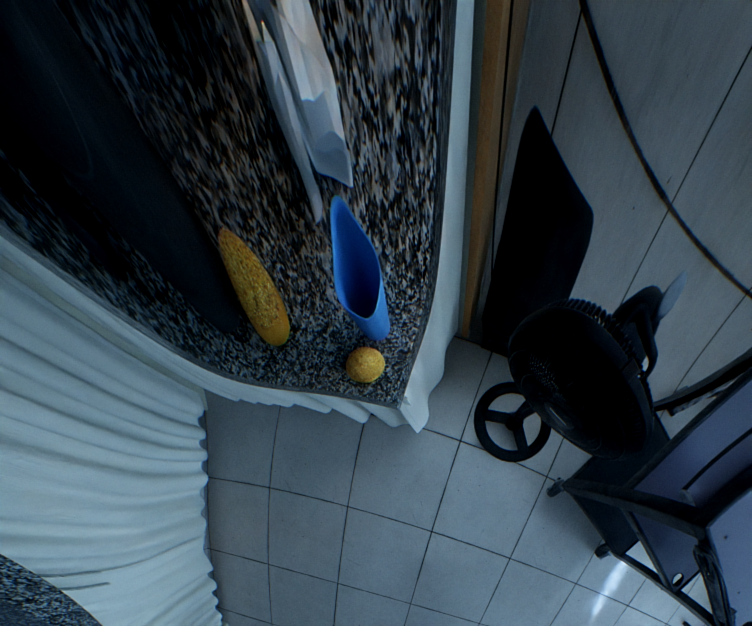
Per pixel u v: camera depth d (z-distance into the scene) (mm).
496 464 1264
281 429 1119
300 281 300
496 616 1805
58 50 235
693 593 1661
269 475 1258
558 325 278
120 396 764
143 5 260
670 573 892
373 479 1308
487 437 1170
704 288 810
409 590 1694
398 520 1439
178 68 265
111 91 258
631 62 672
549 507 1384
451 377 1018
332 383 386
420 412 870
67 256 319
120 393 766
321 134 256
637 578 1615
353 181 270
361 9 249
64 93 234
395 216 276
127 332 636
